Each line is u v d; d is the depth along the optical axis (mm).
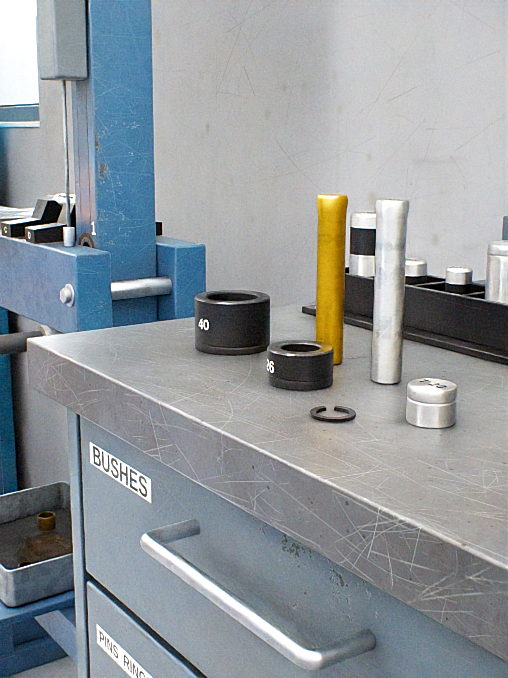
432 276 810
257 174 1447
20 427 2462
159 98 1662
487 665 414
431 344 724
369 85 1217
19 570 1327
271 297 1456
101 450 725
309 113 1325
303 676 534
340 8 1245
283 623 545
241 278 1519
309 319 825
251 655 579
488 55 1053
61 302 1088
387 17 1175
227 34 1466
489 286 702
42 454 2354
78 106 1095
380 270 601
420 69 1140
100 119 1071
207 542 607
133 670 727
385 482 443
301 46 1321
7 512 1604
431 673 445
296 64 1335
